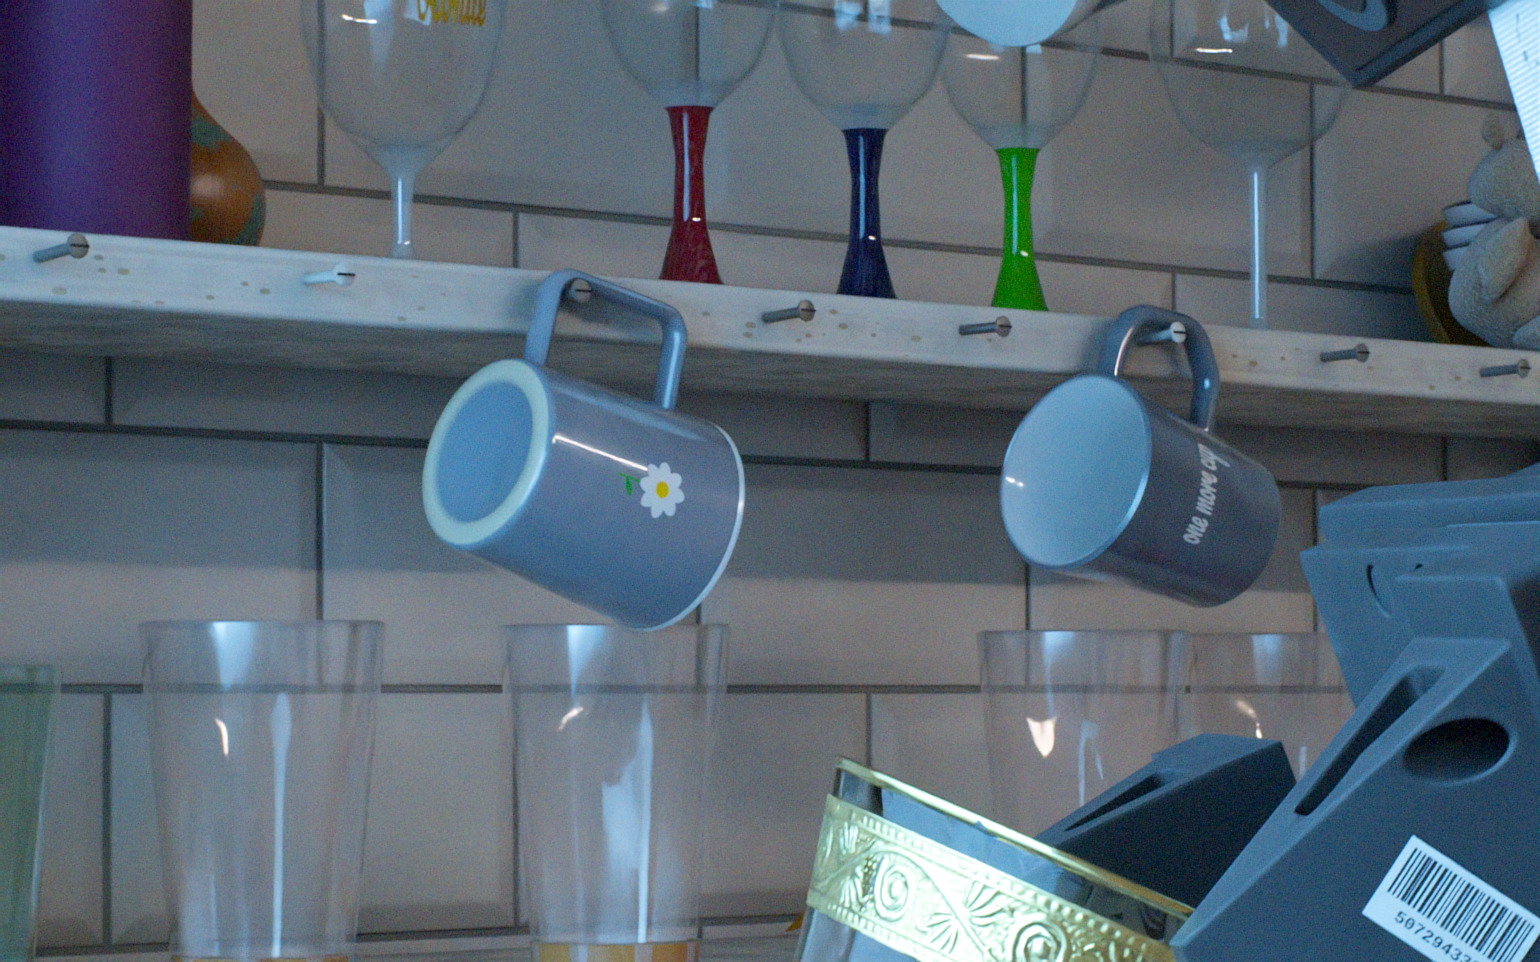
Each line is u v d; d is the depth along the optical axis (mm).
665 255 1737
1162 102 2088
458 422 1535
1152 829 553
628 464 1513
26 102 1502
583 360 1708
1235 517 1721
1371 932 453
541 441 1493
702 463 1537
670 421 1541
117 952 1686
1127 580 1718
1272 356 1808
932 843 480
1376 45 569
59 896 1665
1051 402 1735
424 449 1791
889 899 485
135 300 1437
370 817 1762
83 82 1497
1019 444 1740
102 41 1498
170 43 1514
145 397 1698
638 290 1582
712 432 1556
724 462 1545
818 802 1925
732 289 1612
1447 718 446
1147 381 1827
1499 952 448
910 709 1966
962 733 1985
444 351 1662
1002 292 1866
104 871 1683
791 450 1925
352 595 1760
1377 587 504
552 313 1533
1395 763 449
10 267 1407
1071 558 1736
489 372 1527
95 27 1498
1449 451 2225
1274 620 2128
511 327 1542
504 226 1821
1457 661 452
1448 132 2228
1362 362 1812
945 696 1983
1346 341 1840
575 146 1846
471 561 1801
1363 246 2181
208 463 1717
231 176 1590
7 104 1509
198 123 1596
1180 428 1708
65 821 1667
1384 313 2191
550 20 1839
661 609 1545
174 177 1515
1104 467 1763
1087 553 1693
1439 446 2219
